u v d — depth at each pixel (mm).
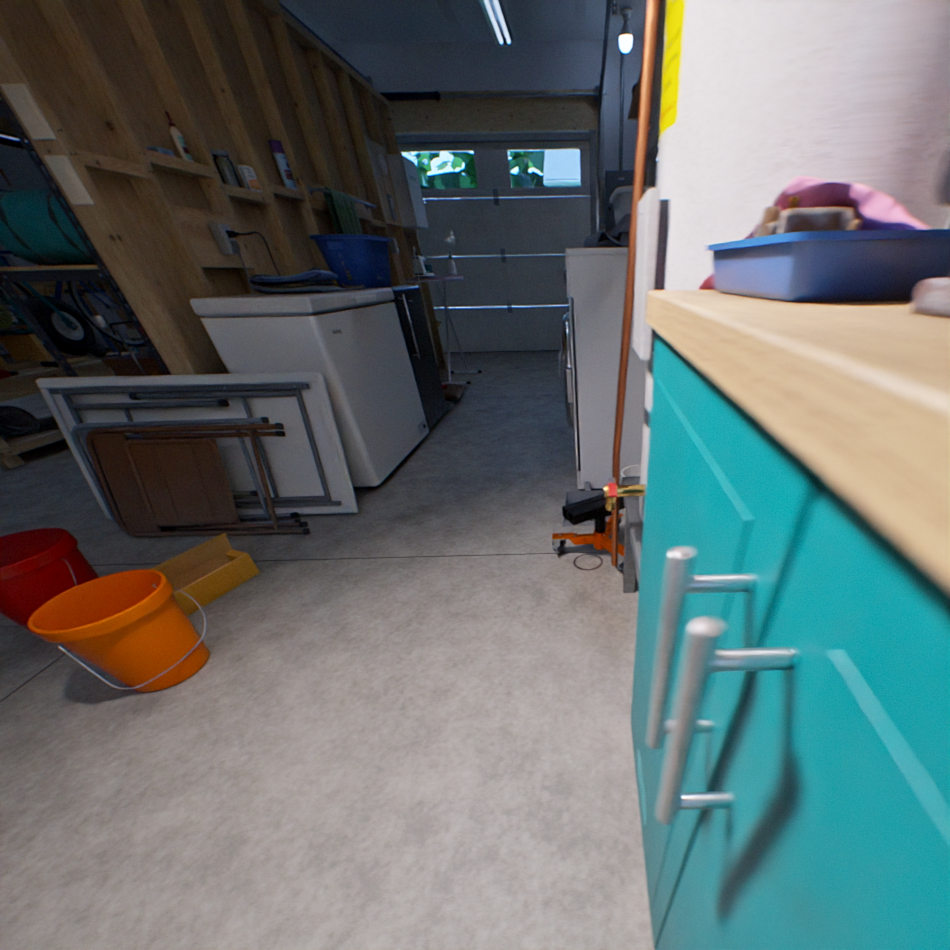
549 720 1064
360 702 1118
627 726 1047
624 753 989
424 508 2028
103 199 1505
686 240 601
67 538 1279
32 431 2698
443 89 4364
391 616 1395
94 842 851
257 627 1362
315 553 1717
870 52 418
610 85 4374
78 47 1392
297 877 796
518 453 2615
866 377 101
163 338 1665
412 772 959
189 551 1416
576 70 4304
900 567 106
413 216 3742
